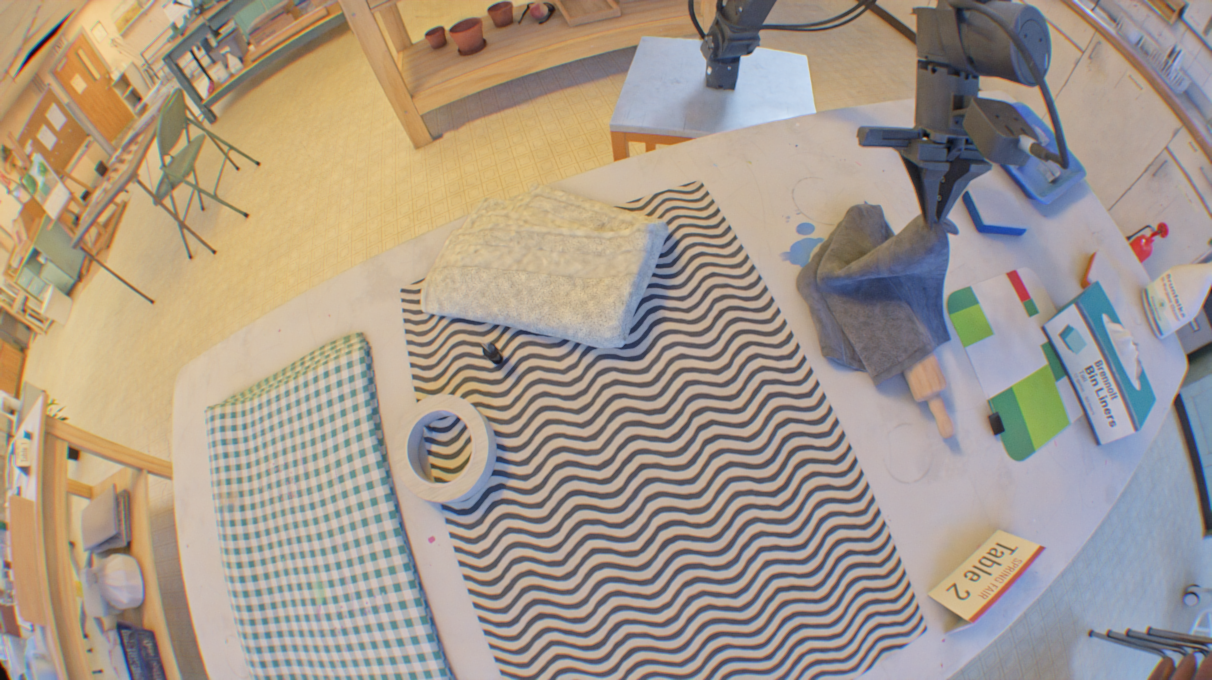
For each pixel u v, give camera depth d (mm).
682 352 461
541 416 439
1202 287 301
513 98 1773
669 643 342
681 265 505
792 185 552
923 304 450
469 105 1780
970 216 527
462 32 1445
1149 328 435
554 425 434
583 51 1596
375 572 359
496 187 1540
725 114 690
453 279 480
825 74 1801
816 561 367
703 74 744
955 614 323
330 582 352
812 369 447
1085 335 372
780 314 475
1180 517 777
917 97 288
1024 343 444
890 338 422
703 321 475
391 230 1491
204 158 2002
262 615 314
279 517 380
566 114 1696
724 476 407
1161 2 536
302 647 314
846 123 608
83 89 1636
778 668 324
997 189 555
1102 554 836
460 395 450
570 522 394
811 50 1898
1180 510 791
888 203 539
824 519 383
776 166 567
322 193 1626
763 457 413
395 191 1578
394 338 482
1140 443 360
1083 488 354
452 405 421
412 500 404
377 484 400
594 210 516
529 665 334
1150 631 440
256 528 369
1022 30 167
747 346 461
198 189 1311
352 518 383
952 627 318
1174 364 400
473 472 393
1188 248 778
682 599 360
